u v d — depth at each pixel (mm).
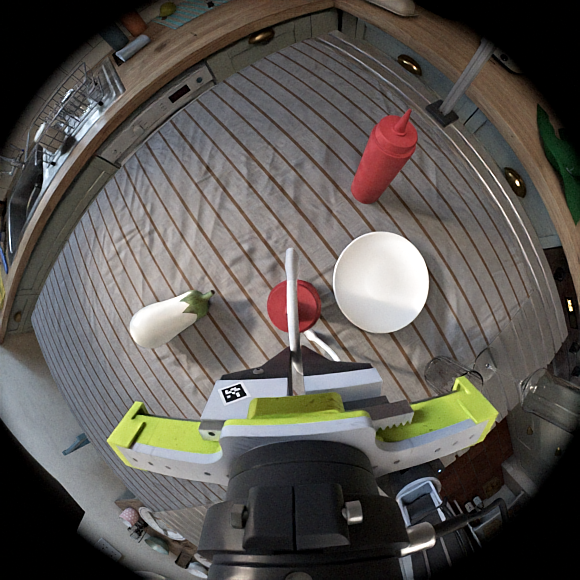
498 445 1089
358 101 346
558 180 259
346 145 353
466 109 377
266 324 376
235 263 380
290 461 55
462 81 215
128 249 407
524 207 406
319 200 361
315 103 356
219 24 348
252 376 114
